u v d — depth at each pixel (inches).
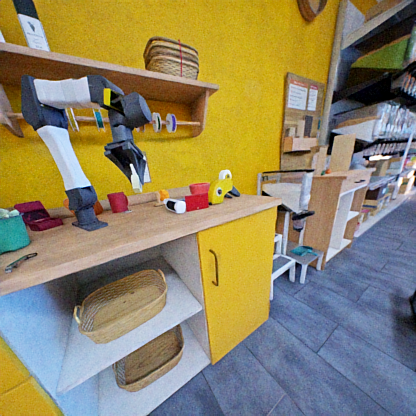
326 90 66.28
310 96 60.74
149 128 35.74
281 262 52.35
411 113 81.10
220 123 44.77
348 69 67.11
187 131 40.43
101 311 27.83
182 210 25.05
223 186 28.64
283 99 55.22
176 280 33.96
